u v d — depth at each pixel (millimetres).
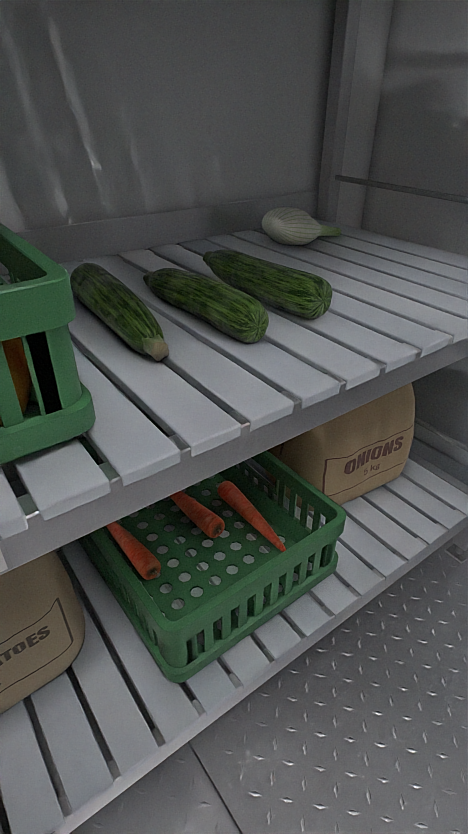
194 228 812
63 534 316
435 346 495
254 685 622
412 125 907
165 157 744
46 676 573
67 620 573
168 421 373
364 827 607
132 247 763
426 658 788
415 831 604
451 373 1012
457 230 903
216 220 830
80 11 599
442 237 931
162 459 337
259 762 665
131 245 760
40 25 582
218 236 838
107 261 715
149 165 735
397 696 738
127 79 664
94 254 732
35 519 297
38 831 479
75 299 586
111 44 634
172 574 728
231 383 421
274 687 749
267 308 576
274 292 536
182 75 704
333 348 479
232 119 780
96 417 377
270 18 742
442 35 815
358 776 652
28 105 611
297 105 839
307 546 630
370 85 912
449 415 1050
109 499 326
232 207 837
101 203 719
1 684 534
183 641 545
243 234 850
